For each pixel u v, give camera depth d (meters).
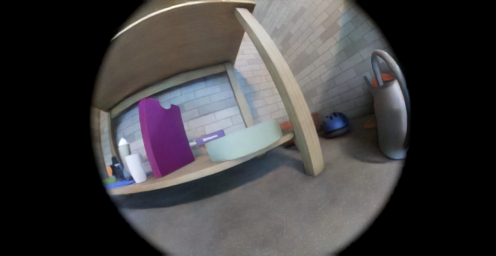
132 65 0.330
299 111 0.305
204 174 0.253
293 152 0.620
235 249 0.109
